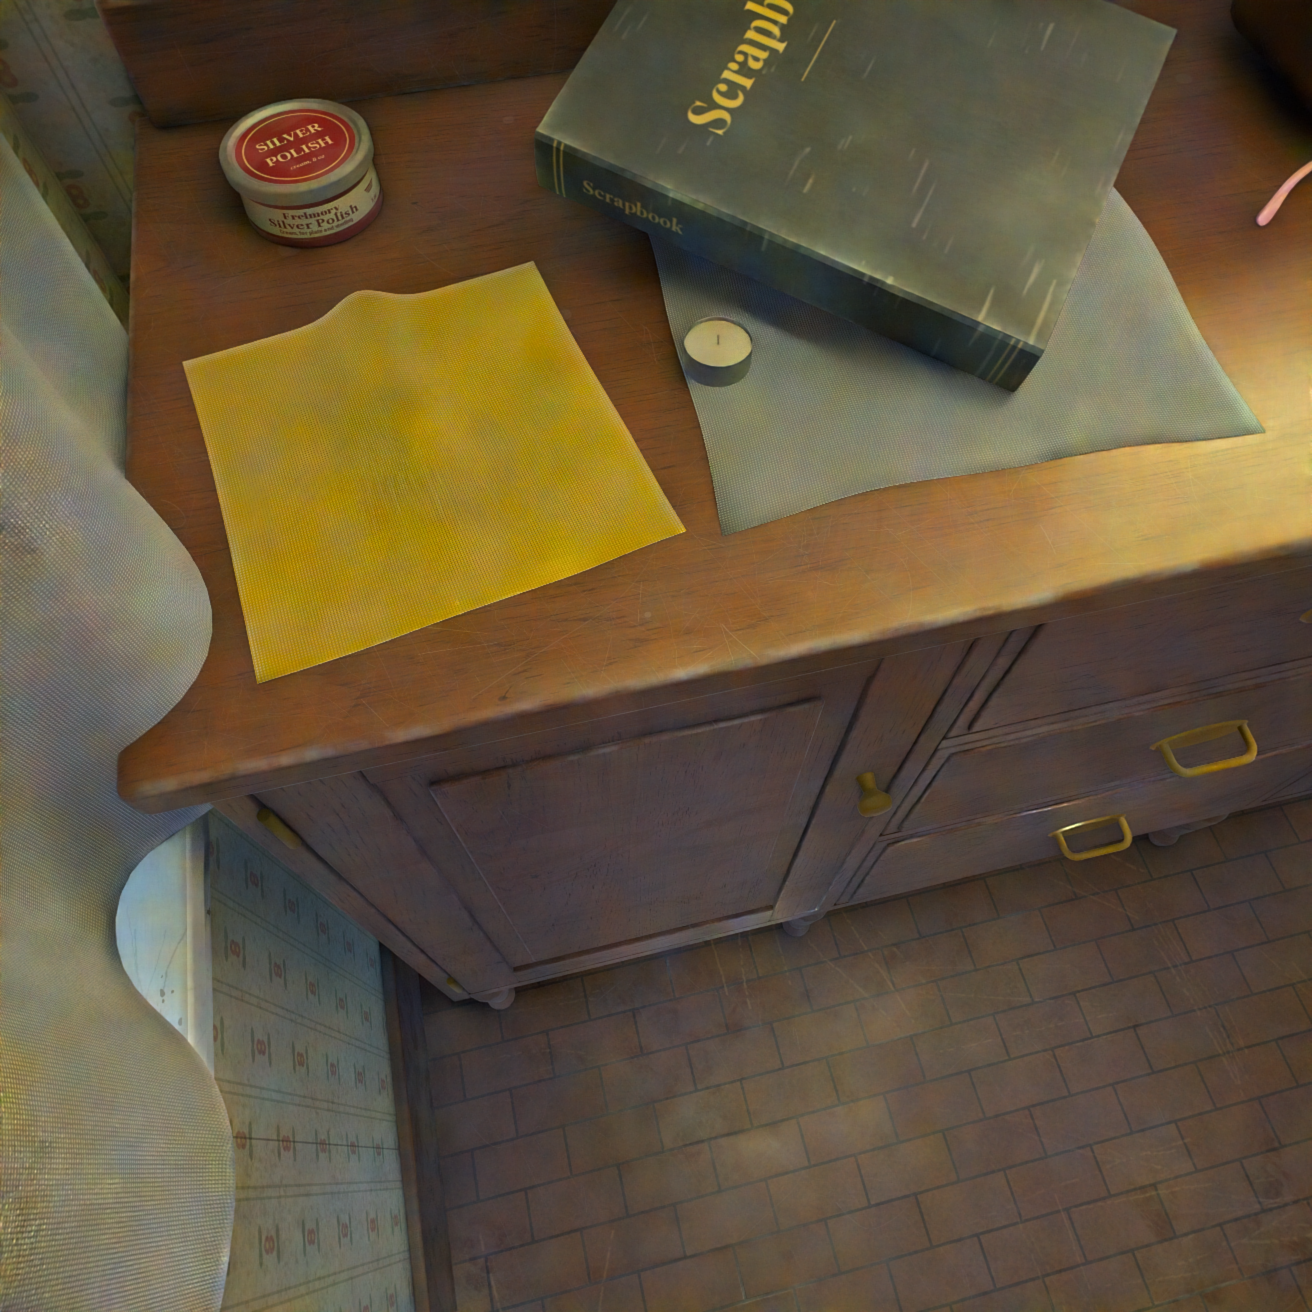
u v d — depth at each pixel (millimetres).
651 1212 1148
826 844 849
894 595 470
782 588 472
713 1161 1173
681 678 452
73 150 678
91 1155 325
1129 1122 1194
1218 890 1328
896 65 535
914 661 541
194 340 549
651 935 1027
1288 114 647
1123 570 477
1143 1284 1115
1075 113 533
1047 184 519
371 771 500
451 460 500
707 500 497
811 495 497
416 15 614
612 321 557
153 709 431
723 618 464
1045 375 536
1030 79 538
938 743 679
